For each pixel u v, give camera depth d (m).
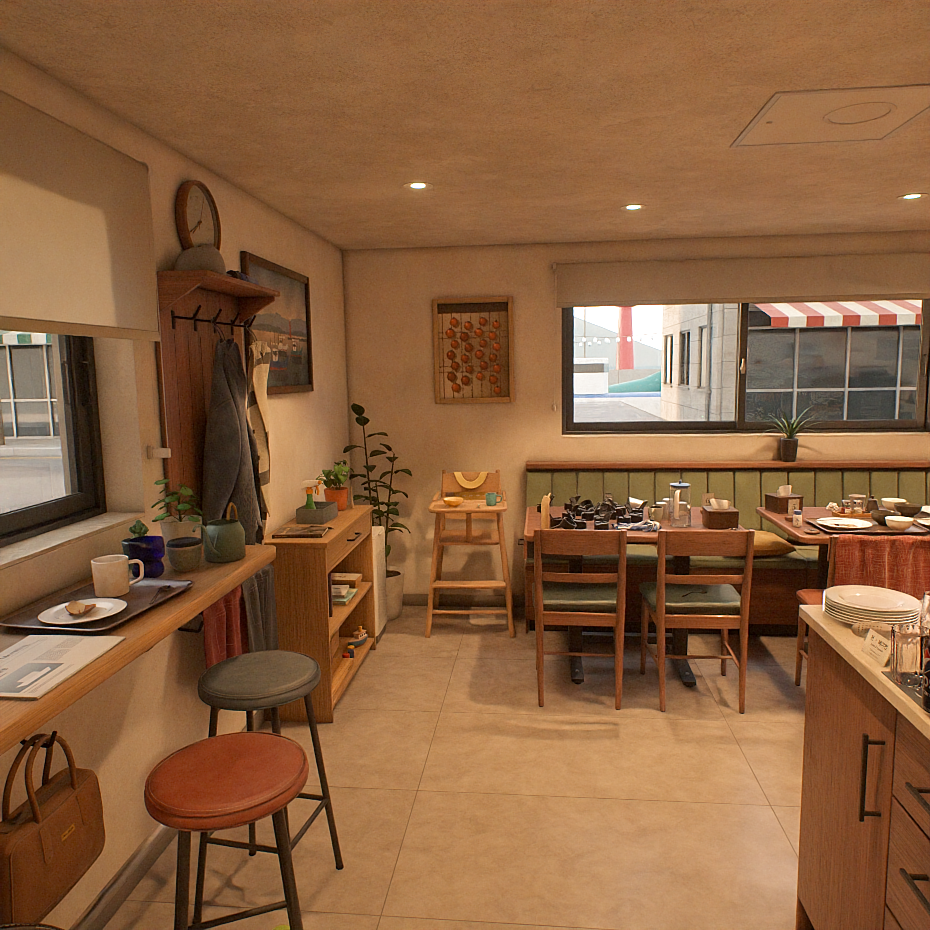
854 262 4.049
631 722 3.055
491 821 2.401
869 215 3.616
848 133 2.311
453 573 4.573
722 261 4.118
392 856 2.236
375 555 3.902
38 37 1.572
